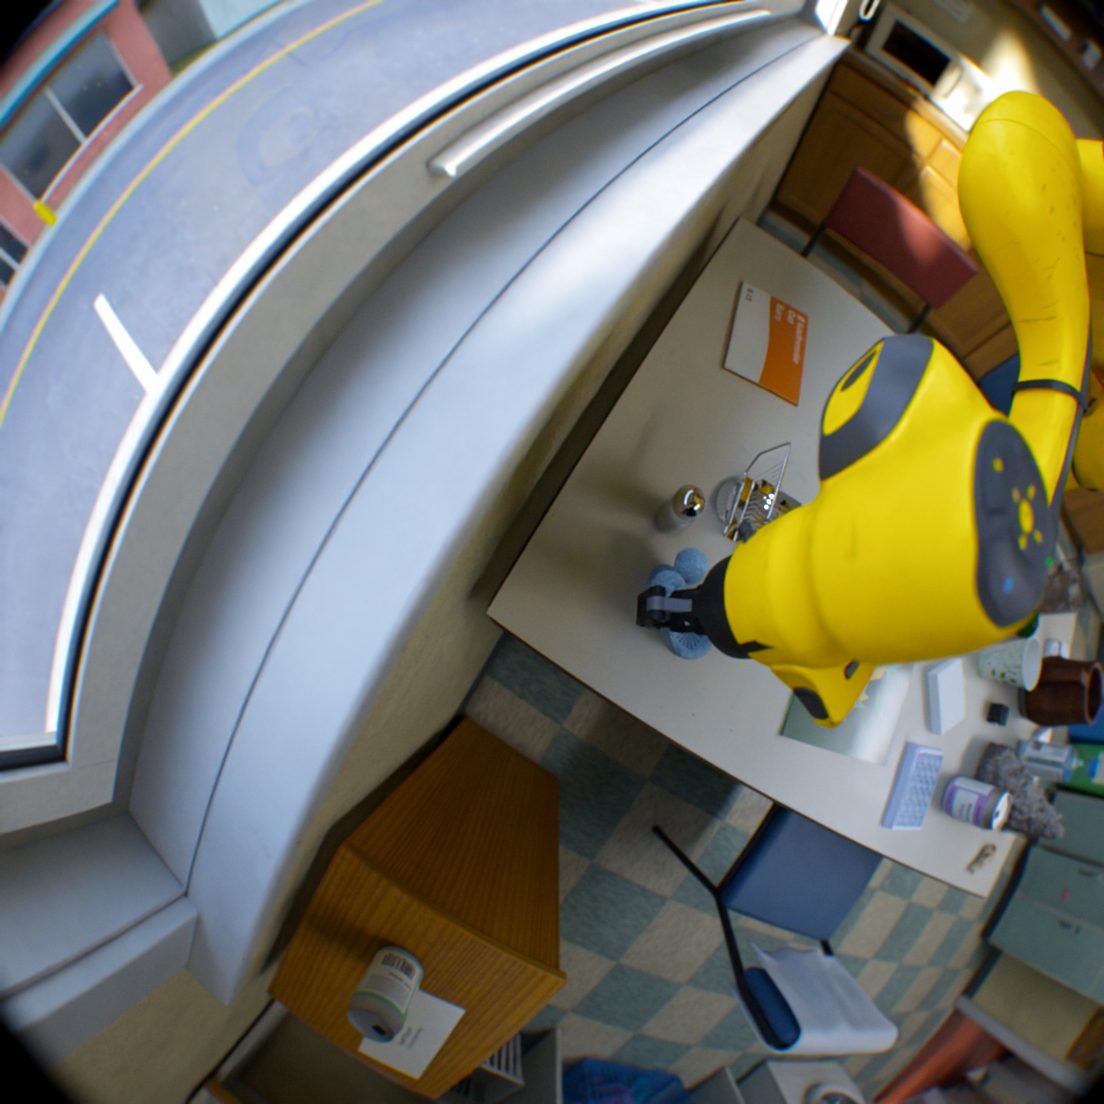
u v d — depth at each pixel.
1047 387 0.137
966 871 0.407
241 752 0.147
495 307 0.186
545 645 0.460
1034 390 0.151
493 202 0.199
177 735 0.145
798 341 0.532
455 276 0.189
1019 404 0.167
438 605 0.399
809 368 0.532
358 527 0.167
